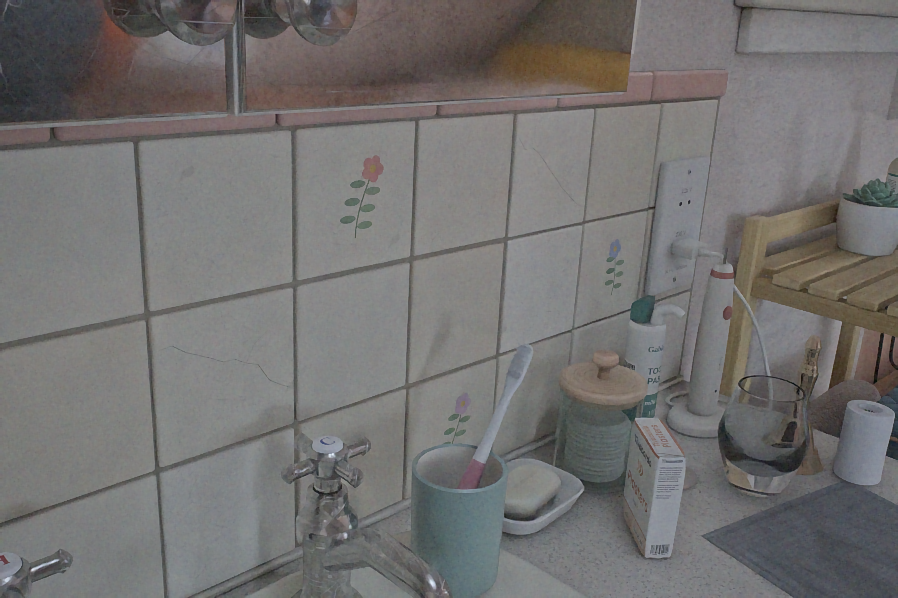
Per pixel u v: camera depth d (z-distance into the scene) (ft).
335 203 2.136
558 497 2.660
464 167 2.412
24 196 1.626
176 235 1.864
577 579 2.334
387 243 2.290
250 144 1.930
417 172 2.300
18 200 1.620
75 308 1.751
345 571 2.033
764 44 3.327
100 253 1.757
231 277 1.987
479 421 2.763
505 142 2.501
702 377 3.138
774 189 3.833
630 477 2.563
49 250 1.685
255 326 2.068
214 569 2.179
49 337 1.744
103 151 1.706
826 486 2.864
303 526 1.975
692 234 3.302
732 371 3.691
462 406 2.682
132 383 1.883
